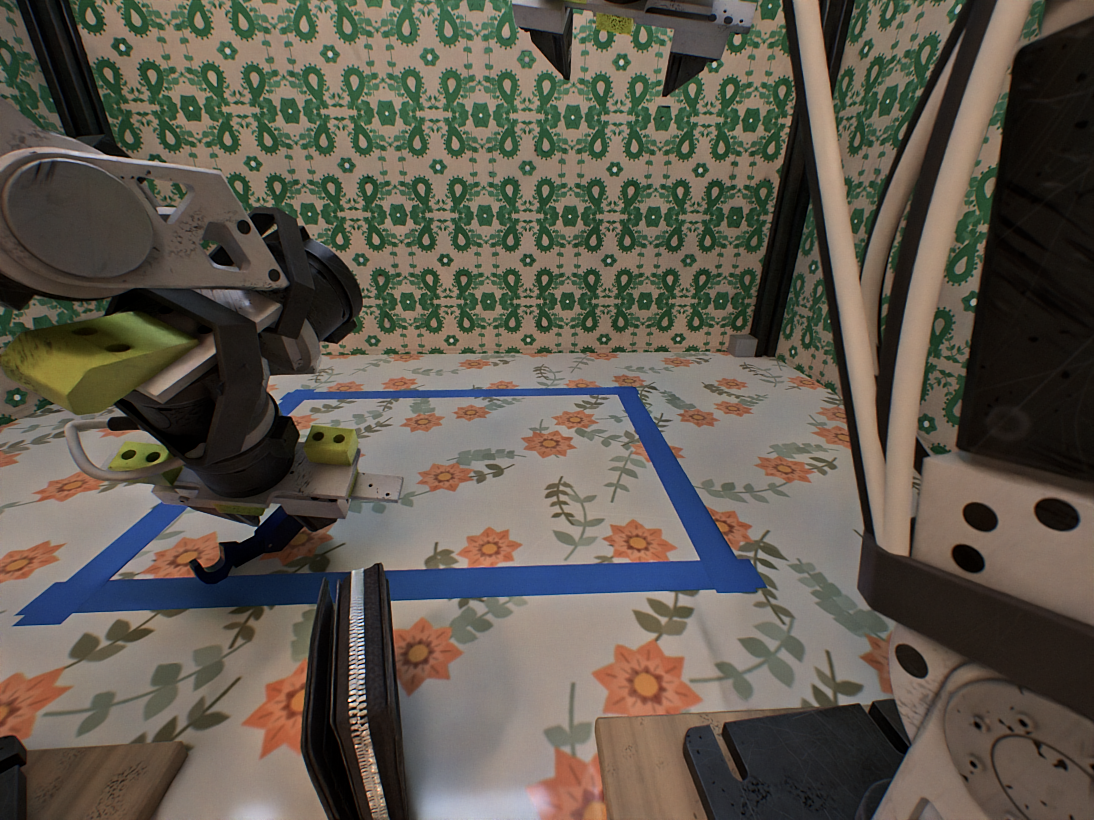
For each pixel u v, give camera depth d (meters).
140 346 0.206
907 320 0.103
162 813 0.222
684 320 0.888
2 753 0.225
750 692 0.278
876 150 0.632
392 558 0.379
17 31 0.620
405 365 0.825
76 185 0.168
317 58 0.692
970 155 0.092
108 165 0.177
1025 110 0.091
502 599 0.341
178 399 0.222
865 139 0.652
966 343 0.509
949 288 0.528
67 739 0.252
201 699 0.272
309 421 0.613
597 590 0.350
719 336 0.905
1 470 0.497
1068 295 0.088
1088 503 0.088
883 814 0.138
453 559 0.379
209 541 0.397
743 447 0.558
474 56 0.701
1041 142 0.090
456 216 0.790
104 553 0.382
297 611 0.330
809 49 0.121
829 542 0.402
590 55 0.709
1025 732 0.099
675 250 0.834
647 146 0.764
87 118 0.675
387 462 0.519
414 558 0.380
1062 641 0.089
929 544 0.116
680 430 0.598
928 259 0.099
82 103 0.667
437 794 0.229
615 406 0.667
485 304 0.854
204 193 0.207
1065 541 0.091
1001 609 0.096
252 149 0.734
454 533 0.409
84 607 0.332
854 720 0.242
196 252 0.209
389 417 0.626
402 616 0.327
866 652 0.304
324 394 0.698
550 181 0.777
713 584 0.356
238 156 0.737
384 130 0.734
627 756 0.234
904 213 0.588
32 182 0.158
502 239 0.810
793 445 0.564
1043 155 0.089
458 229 0.799
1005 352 0.098
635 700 0.273
